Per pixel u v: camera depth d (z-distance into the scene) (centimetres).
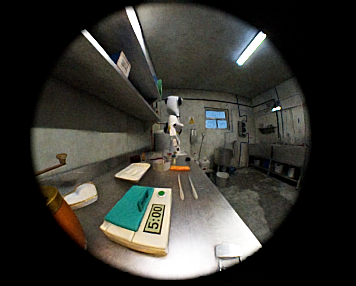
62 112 12.4
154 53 86.8
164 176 35.3
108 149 38.6
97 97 27.2
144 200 13.0
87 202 11.1
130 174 34.6
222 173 142.5
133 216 8.7
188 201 18.5
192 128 205.5
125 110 51.9
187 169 41.3
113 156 42.2
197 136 196.3
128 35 16.7
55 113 9.9
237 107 193.3
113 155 42.6
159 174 37.4
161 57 96.7
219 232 7.7
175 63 112.0
